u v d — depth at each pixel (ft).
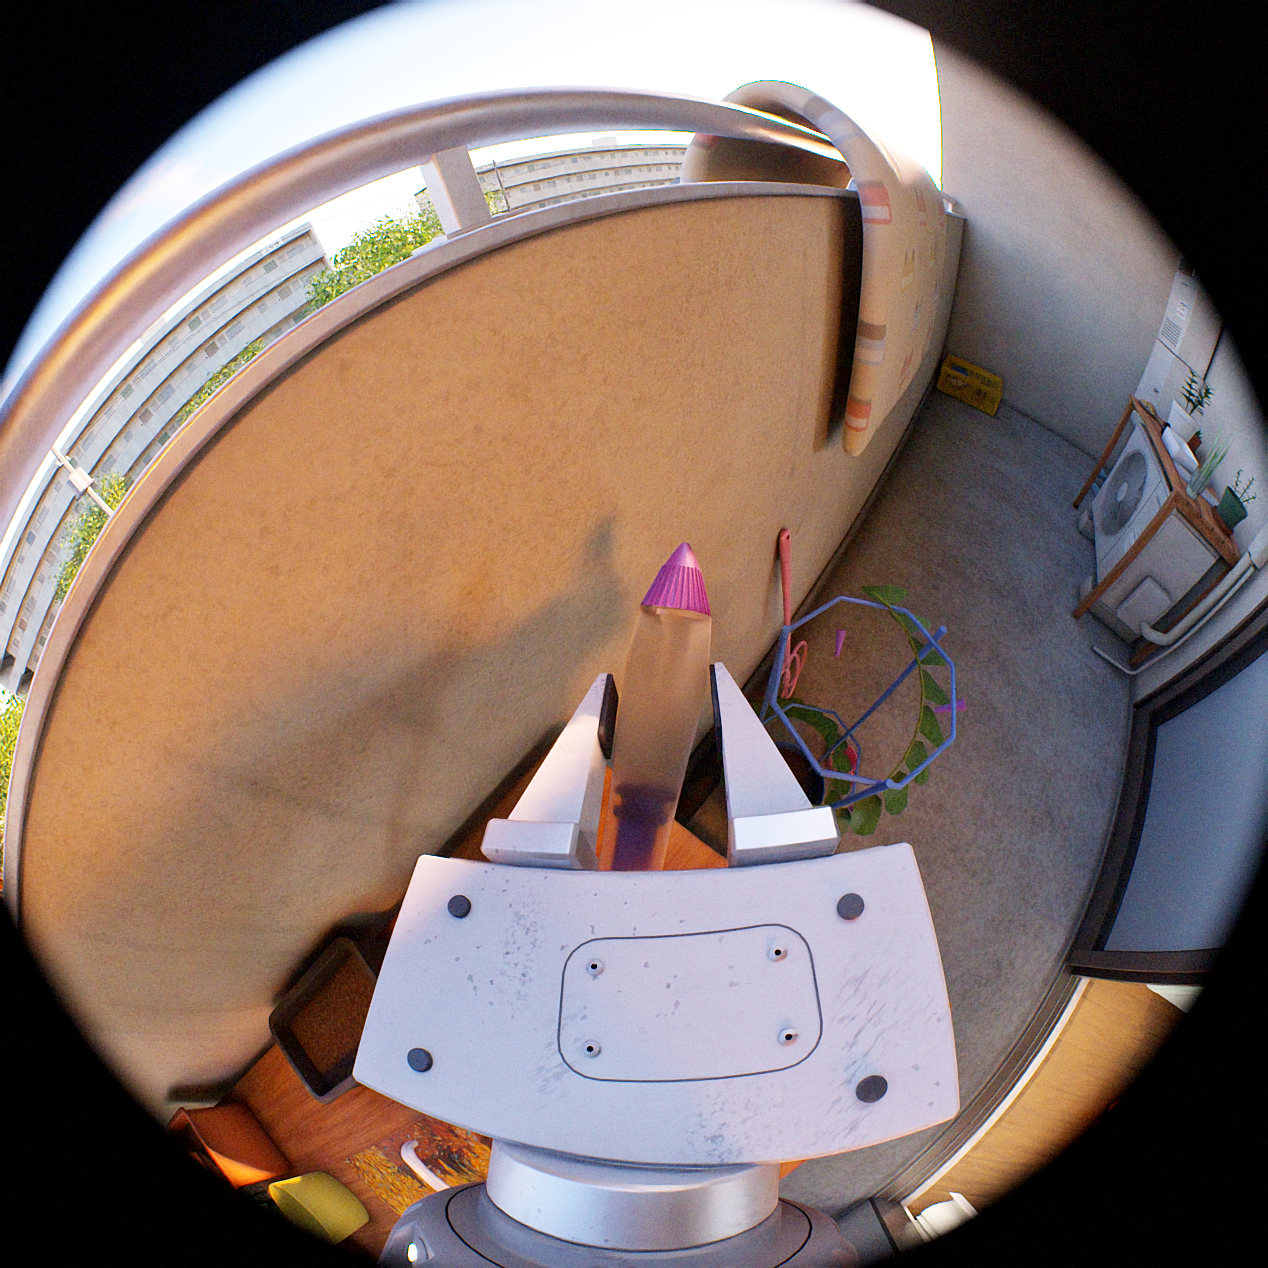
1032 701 2.955
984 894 2.280
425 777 0.913
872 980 0.177
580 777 0.404
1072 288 2.399
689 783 3.507
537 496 0.763
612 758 1.861
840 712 3.454
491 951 0.243
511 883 0.290
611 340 0.668
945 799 2.821
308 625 0.519
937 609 3.711
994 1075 1.193
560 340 0.593
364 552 0.545
